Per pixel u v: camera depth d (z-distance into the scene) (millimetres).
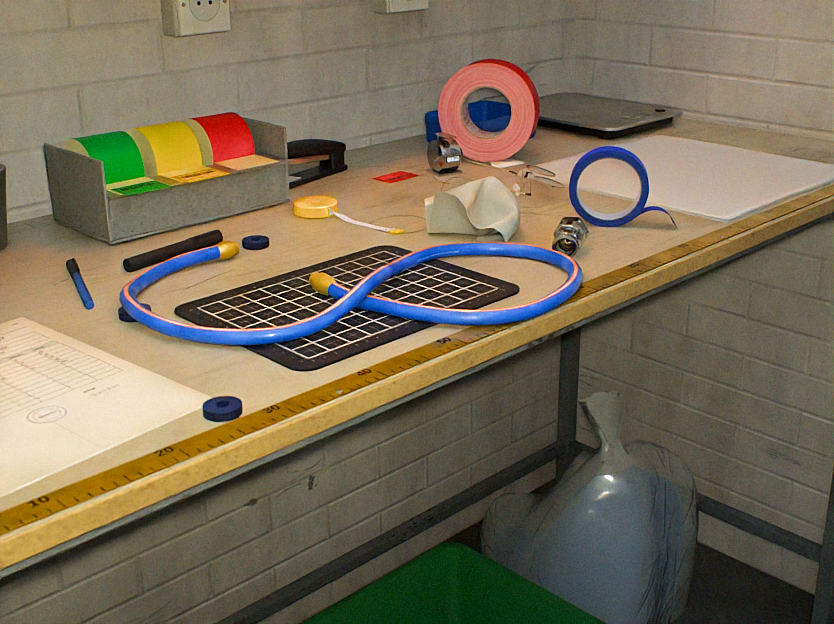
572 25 2154
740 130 1868
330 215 1393
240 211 1401
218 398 879
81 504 744
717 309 2093
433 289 1129
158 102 1547
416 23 1858
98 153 1307
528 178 1571
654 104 2076
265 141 1455
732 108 1958
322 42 1726
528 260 1225
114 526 804
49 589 1626
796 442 2043
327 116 1772
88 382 927
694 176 1557
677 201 1435
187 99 1579
